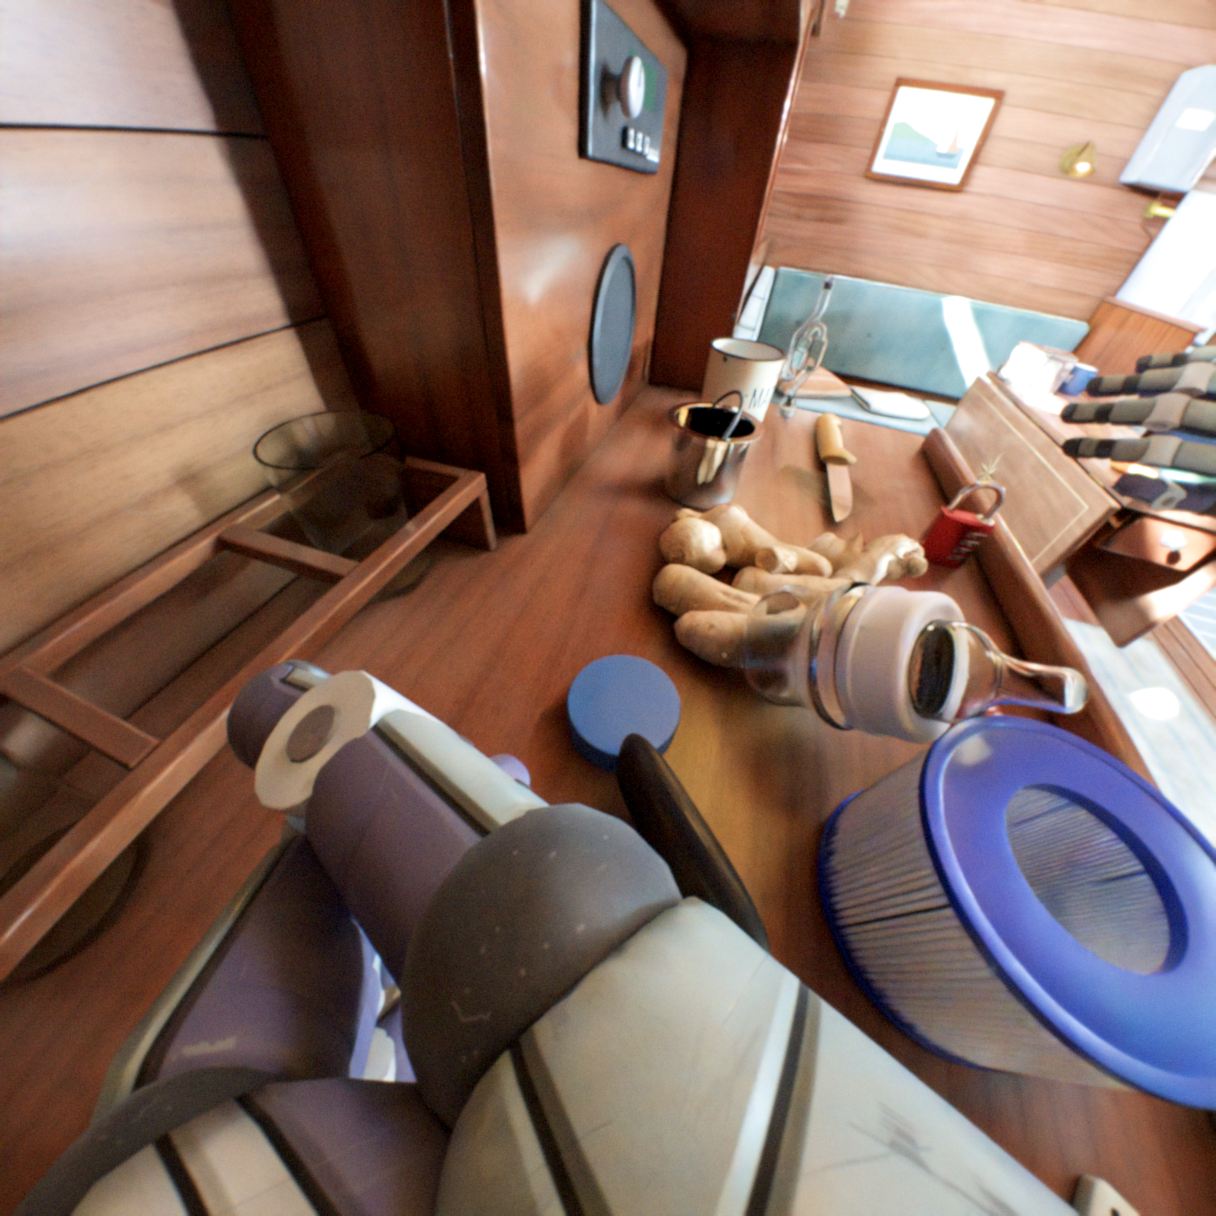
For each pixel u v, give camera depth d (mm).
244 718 53
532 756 208
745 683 248
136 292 166
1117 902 126
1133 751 196
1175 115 1207
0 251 126
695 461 344
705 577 263
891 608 162
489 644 254
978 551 351
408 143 178
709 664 256
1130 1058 85
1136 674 1431
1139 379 229
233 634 245
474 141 171
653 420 510
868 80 1473
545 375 286
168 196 165
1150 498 226
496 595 284
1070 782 133
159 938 145
